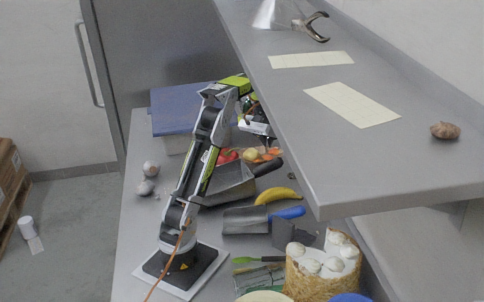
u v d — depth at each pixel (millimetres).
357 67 784
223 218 1269
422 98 663
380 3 818
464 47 595
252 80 780
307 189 495
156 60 1978
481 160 514
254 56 862
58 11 2574
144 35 1912
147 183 1384
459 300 688
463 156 523
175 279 1064
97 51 1917
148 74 2005
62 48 2685
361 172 506
